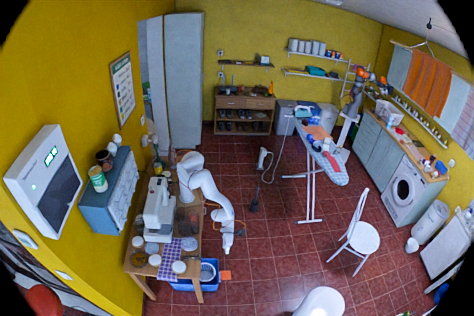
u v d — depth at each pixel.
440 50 1.870
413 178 2.196
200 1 2.852
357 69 2.752
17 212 0.459
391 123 2.729
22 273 1.412
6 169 0.417
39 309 0.744
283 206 2.753
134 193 1.756
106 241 1.143
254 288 1.886
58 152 0.636
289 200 2.834
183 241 1.440
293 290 1.863
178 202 1.737
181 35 2.502
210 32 3.186
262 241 2.335
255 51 3.429
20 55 0.421
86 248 0.894
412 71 0.930
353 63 3.567
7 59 0.363
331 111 3.772
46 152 0.562
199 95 3.040
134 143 1.774
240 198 2.825
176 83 2.900
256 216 2.610
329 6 2.921
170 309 1.639
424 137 2.481
